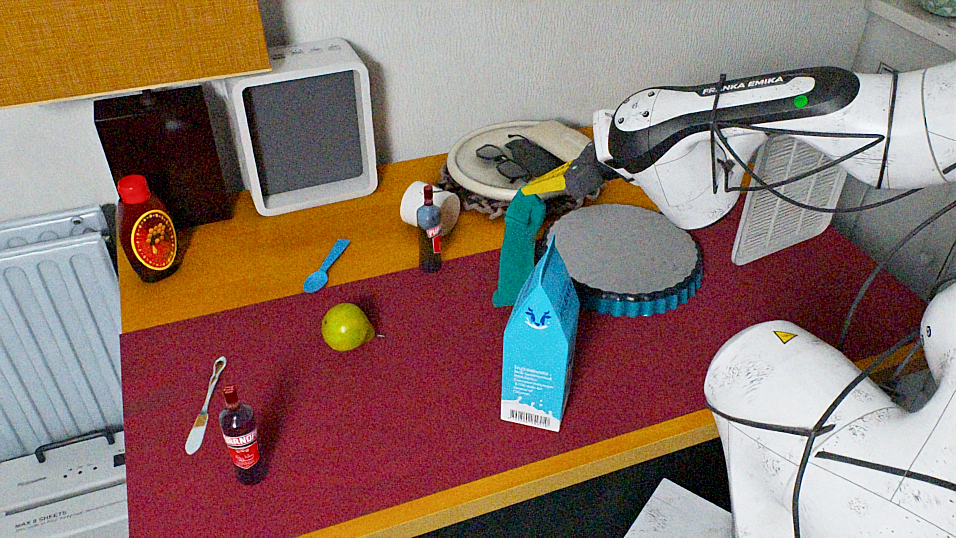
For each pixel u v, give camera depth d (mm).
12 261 1277
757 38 1777
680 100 827
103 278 1355
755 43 1783
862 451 518
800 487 538
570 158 1465
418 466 1005
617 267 1266
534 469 1005
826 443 533
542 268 894
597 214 1381
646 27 1651
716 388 616
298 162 1441
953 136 694
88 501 1397
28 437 1506
